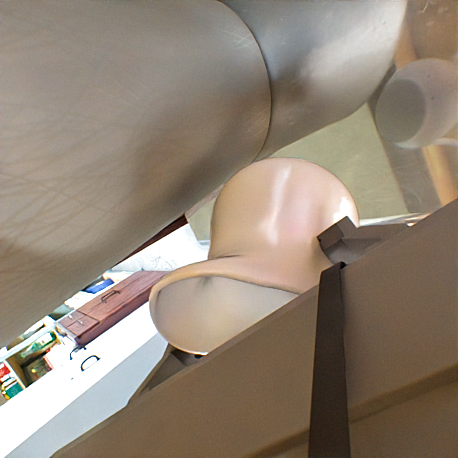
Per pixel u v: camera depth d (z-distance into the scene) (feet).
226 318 0.513
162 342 5.682
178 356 0.458
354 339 0.192
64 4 0.533
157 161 0.683
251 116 0.894
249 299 0.587
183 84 0.689
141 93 0.615
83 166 0.557
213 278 0.523
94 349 6.189
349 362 0.182
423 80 0.679
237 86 0.820
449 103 0.668
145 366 5.454
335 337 0.184
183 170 0.762
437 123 0.697
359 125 0.809
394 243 0.236
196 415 0.247
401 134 0.753
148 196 0.709
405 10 0.649
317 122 0.883
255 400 0.213
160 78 0.646
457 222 0.207
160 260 8.817
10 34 0.467
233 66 0.806
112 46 0.575
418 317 0.173
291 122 0.939
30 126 0.483
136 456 0.264
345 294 0.229
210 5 0.831
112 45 0.575
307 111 0.888
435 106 0.686
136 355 5.371
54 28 0.511
